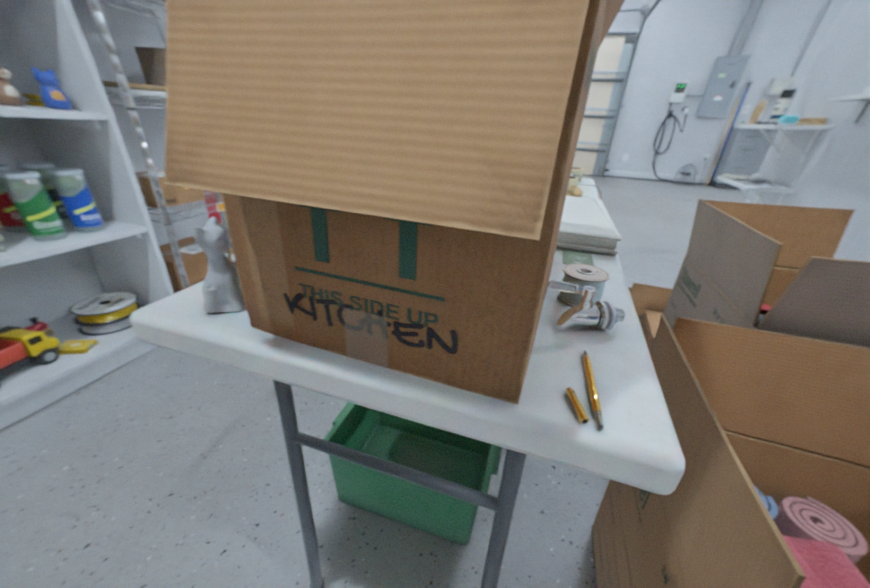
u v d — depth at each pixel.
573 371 0.387
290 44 0.255
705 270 0.913
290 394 0.575
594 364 0.400
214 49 0.276
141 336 0.460
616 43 5.909
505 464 0.482
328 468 1.119
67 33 1.179
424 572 0.882
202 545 0.919
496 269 0.291
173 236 1.500
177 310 0.462
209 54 0.278
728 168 5.861
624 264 2.779
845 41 2.301
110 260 1.600
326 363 0.383
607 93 6.206
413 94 0.231
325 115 0.252
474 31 0.216
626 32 5.767
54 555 0.906
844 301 0.627
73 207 1.288
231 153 0.280
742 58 5.521
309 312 0.385
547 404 0.342
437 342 0.342
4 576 0.874
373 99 0.240
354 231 0.324
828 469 0.732
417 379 0.365
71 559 0.897
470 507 0.850
